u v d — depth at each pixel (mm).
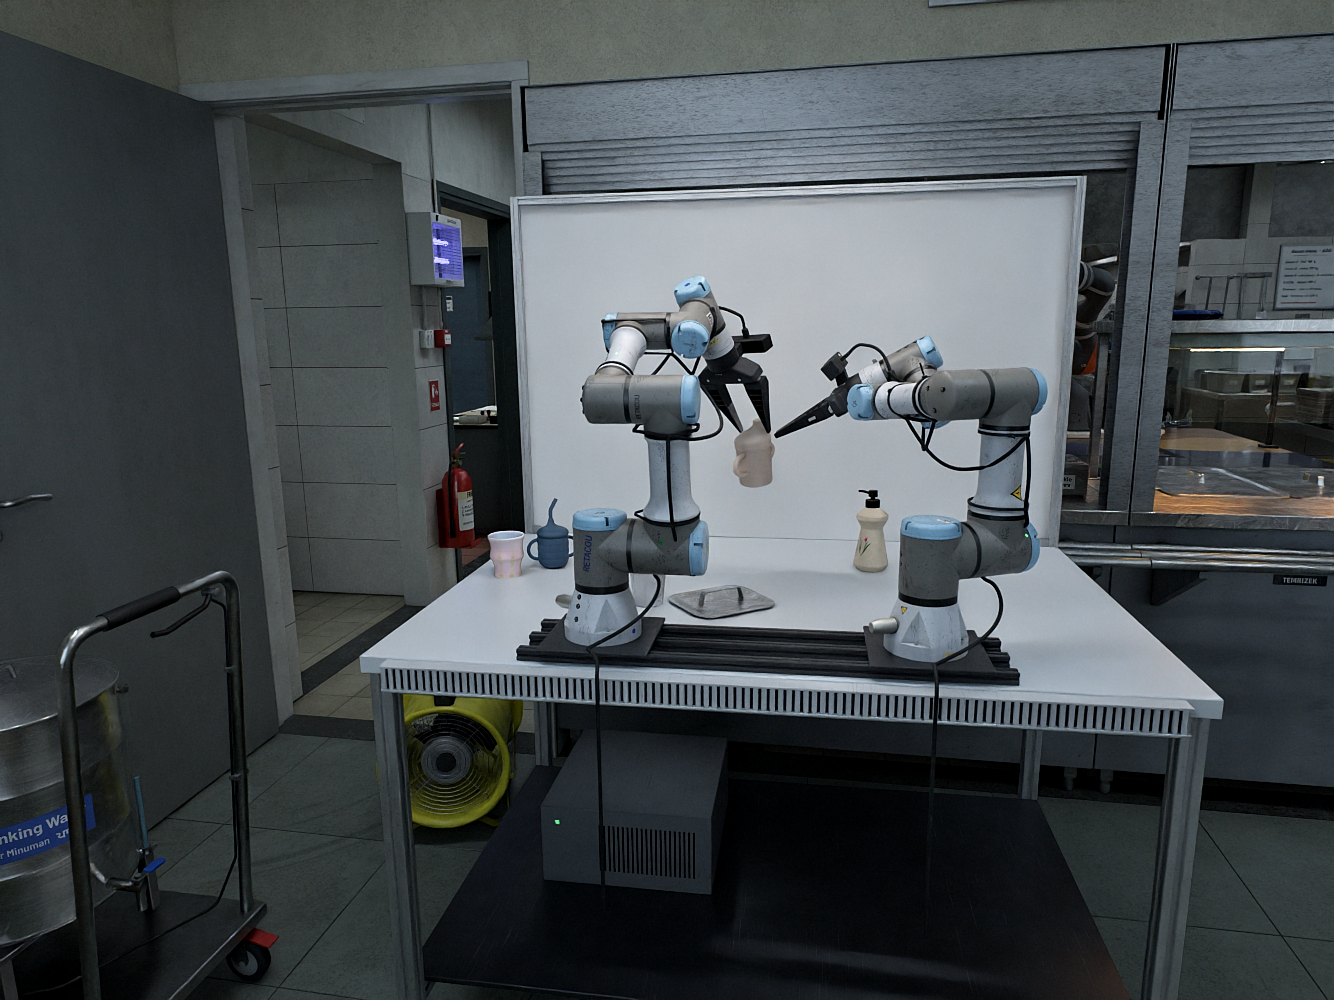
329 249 4349
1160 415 2265
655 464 1342
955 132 2251
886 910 1779
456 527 4493
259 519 3013
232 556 2829
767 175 2391
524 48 2483
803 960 1642
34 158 2090
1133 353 2248
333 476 4593
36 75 2091
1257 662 2440
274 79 2623
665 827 1819
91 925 1473
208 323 2695
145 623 2469
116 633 2367
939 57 2291
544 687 1378
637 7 2405
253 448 2972
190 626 2647
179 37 2667
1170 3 2172
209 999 1873
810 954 1657
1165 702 1243
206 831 2501
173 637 2577
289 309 4453
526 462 2254
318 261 4372
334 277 4373
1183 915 1324
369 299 4362
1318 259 6734
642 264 2124
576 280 2157
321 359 4474
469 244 8148
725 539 2200
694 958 1651
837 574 1882
